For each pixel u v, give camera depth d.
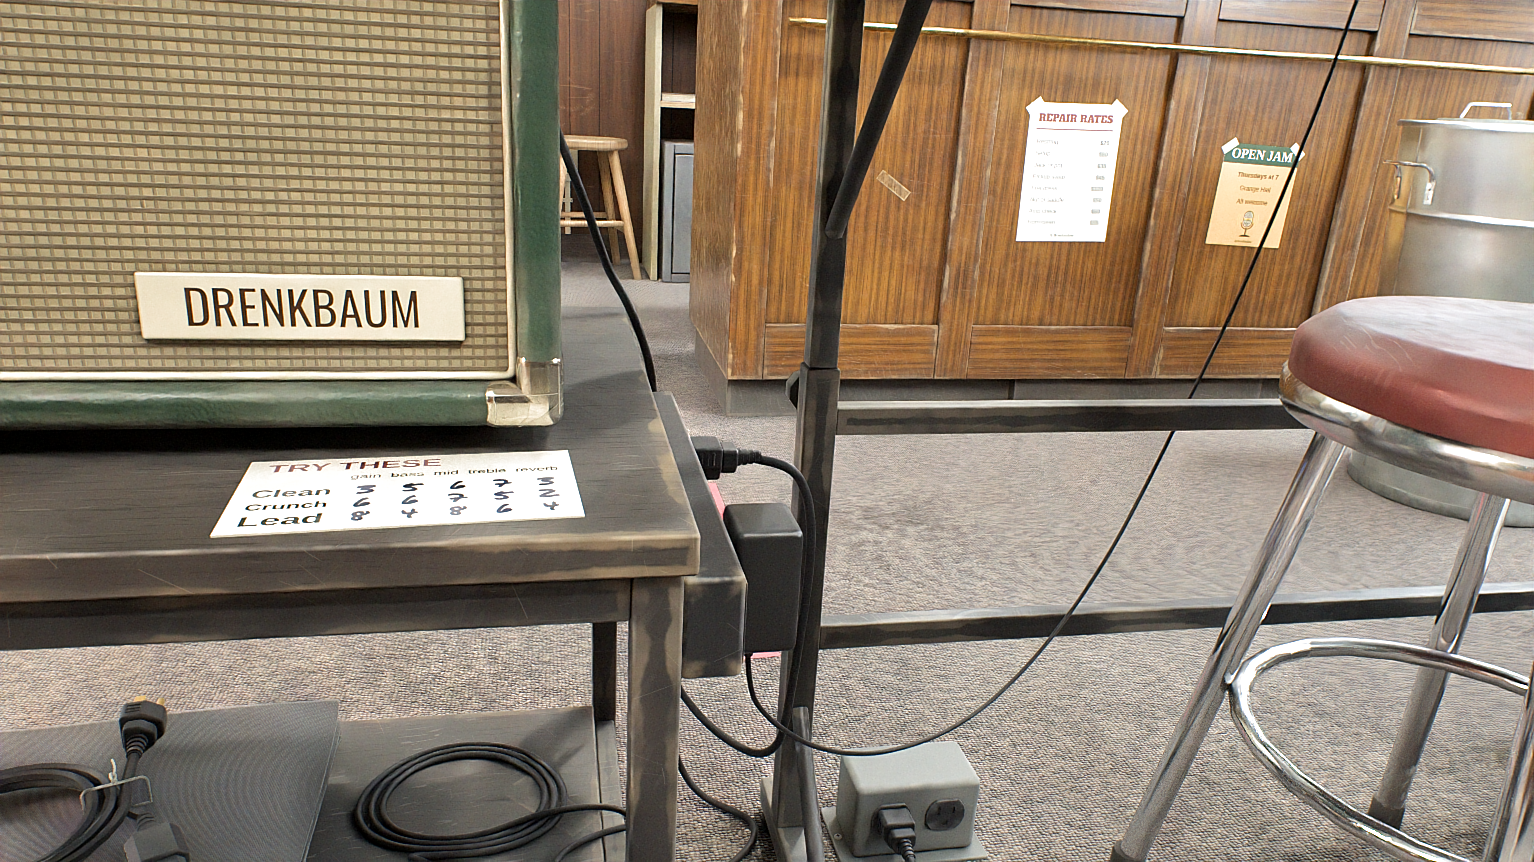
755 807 0.934
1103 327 2.097
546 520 0.388
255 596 0.366
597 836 0.695
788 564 0.521
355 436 0.467
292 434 0.465
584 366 0.603
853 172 0.647
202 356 0.429
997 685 1.150
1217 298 2.139
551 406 0.450
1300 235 2.130
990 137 1.925
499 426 0.450
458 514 0.388
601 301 3.087
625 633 1.219
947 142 1.927
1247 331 2.163
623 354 0.635
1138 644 1.257
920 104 1.895
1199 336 2.145
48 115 0.391
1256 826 0.944
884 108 0.597
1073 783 0.991
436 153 0.421
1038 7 1.880
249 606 0.367
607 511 0.399
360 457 0.442
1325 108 2.051
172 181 0.406
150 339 0.423
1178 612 0.869
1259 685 1.180
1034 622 0.844
